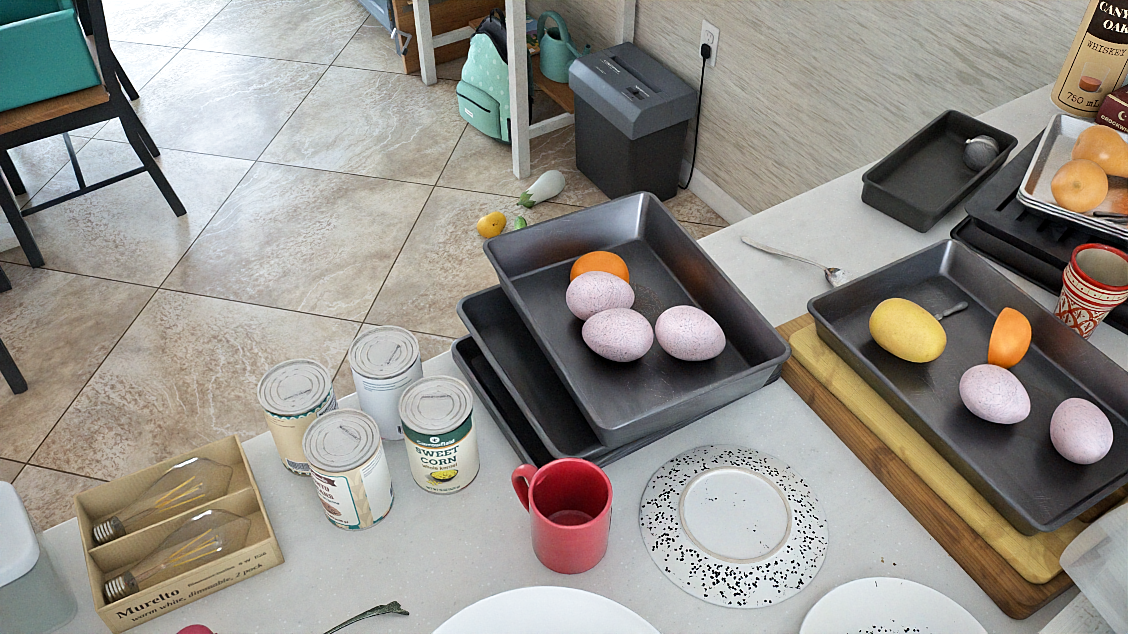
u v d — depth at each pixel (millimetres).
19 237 2491
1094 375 1020
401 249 2639
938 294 1138
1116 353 1136
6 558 789
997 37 1731
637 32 2771
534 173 2897
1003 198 1256
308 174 2888
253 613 888
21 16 2447
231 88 3244
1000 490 883
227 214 2747
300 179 2870
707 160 2720
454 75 3308
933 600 884
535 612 787
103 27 2282
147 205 2777
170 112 3136
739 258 1257
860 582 895
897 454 983
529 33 3137
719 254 1262
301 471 994
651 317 1061
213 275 2558
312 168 2911
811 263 1227
